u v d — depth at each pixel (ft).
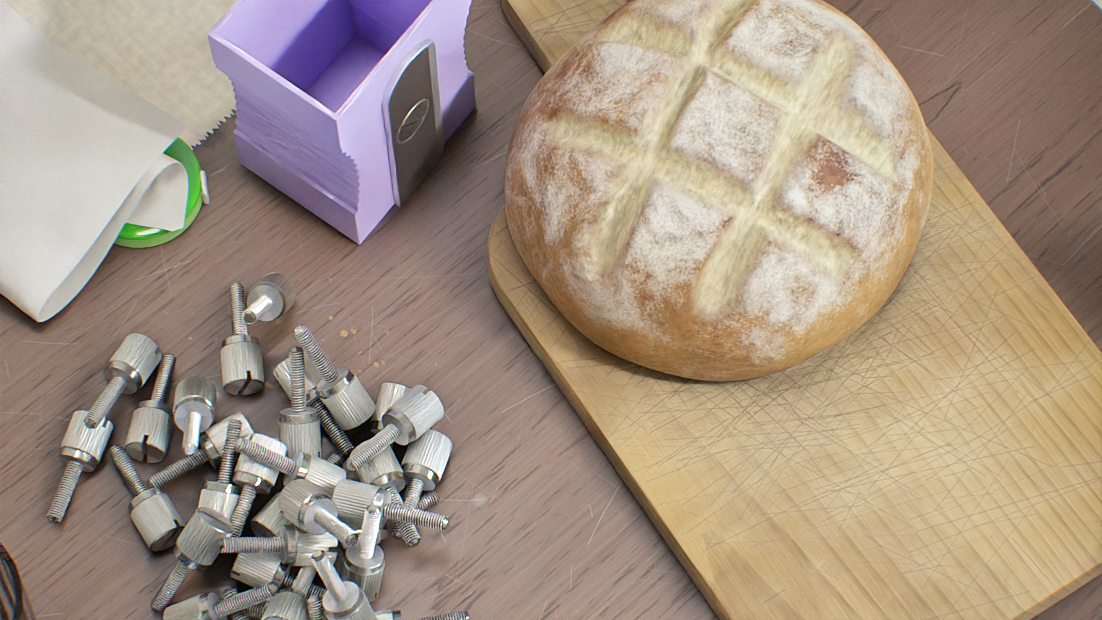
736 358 3.825
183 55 4.190
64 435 3.974
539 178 3.843
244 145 4.054
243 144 4.054
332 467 3.878
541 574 3.894
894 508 3.863
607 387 3.930
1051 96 4.157
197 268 4.066
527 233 3.892
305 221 4.091
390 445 3.936
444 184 4.111
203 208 4.100
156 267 4.067
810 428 3.906
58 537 3.919
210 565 3.902
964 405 3.917
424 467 3.894
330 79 4.163
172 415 3.951
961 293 3.978
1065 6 4.211
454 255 4.070
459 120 4.130
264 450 3.850
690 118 3.756
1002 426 3.905
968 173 4.112
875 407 3.917
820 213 3.752
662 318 3.785
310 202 4.066
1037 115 4.145
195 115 4.153
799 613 3.809
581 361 3.945
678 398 3.924
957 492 3.871
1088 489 3.871
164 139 4.028
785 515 3.860
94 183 4.016
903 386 3.928
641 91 3.782
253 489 3.877
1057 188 4.102
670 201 3.734
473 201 4.101
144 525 3.878
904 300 3.975
